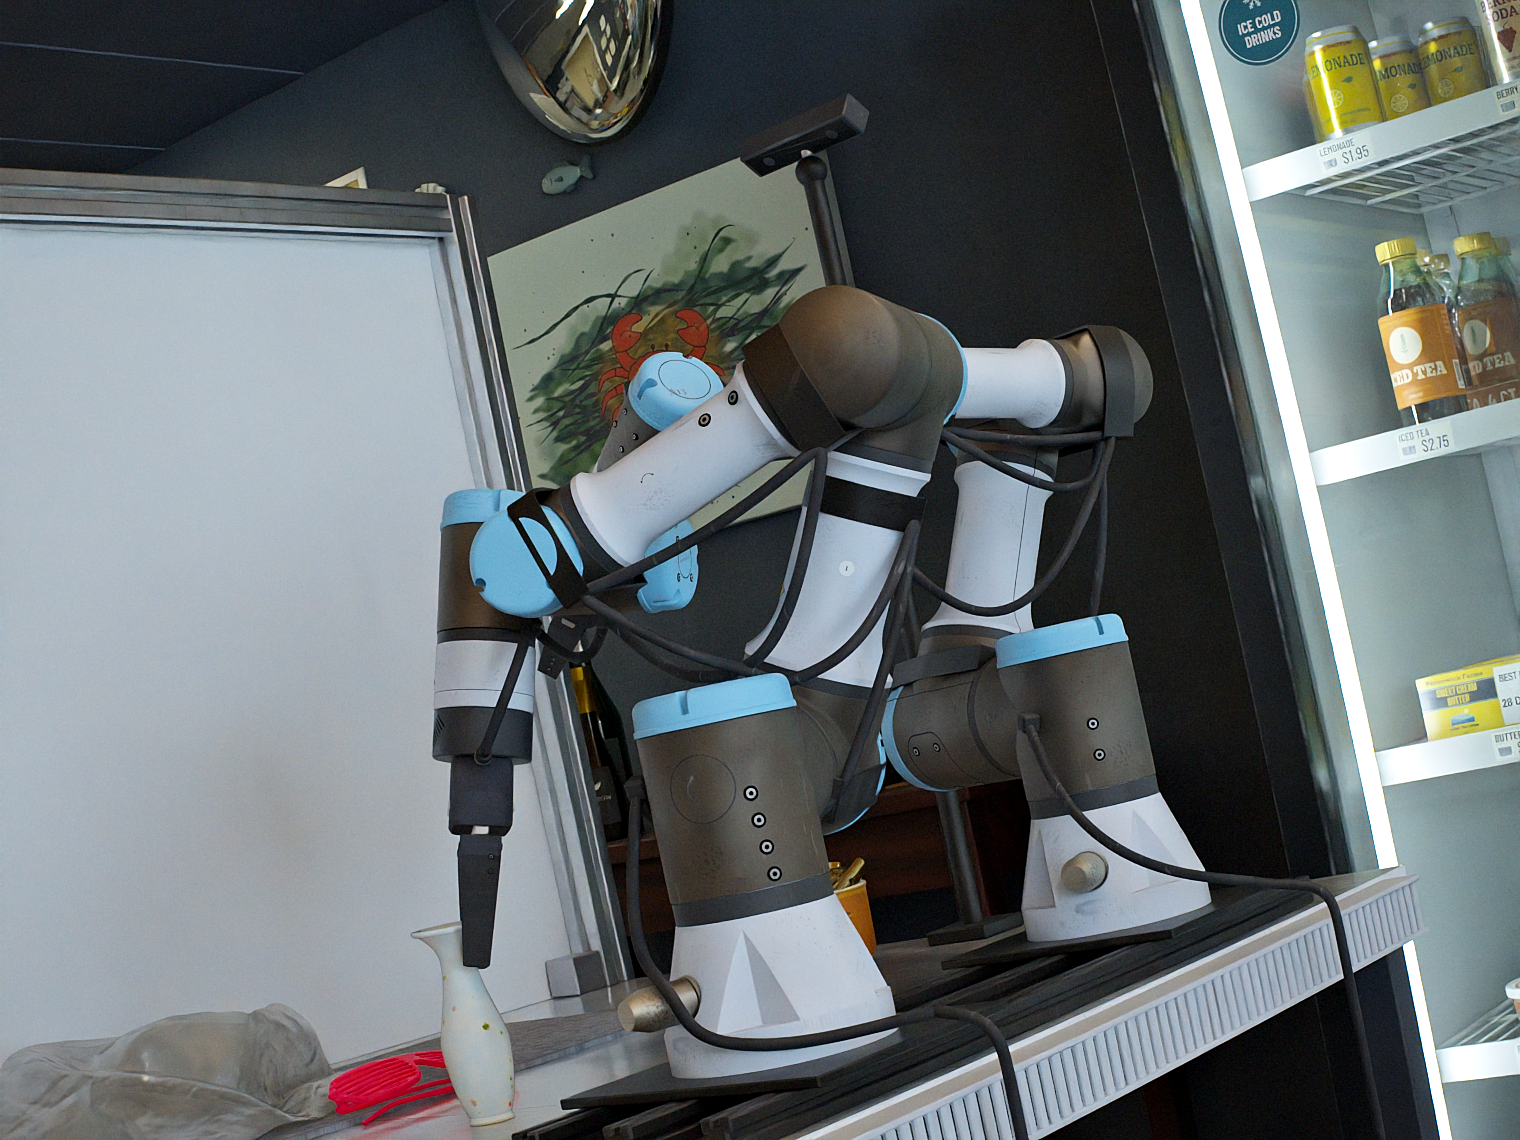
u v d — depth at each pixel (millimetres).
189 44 3694
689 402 1593
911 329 1320
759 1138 1154
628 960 2257
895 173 3287
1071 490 1663
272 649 2046
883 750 1457
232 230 2089
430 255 2303
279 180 4039
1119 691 1583
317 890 2028
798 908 1270
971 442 1757
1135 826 1568
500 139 3723
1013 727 1605
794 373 1294
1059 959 1520
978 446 1751
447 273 2297
